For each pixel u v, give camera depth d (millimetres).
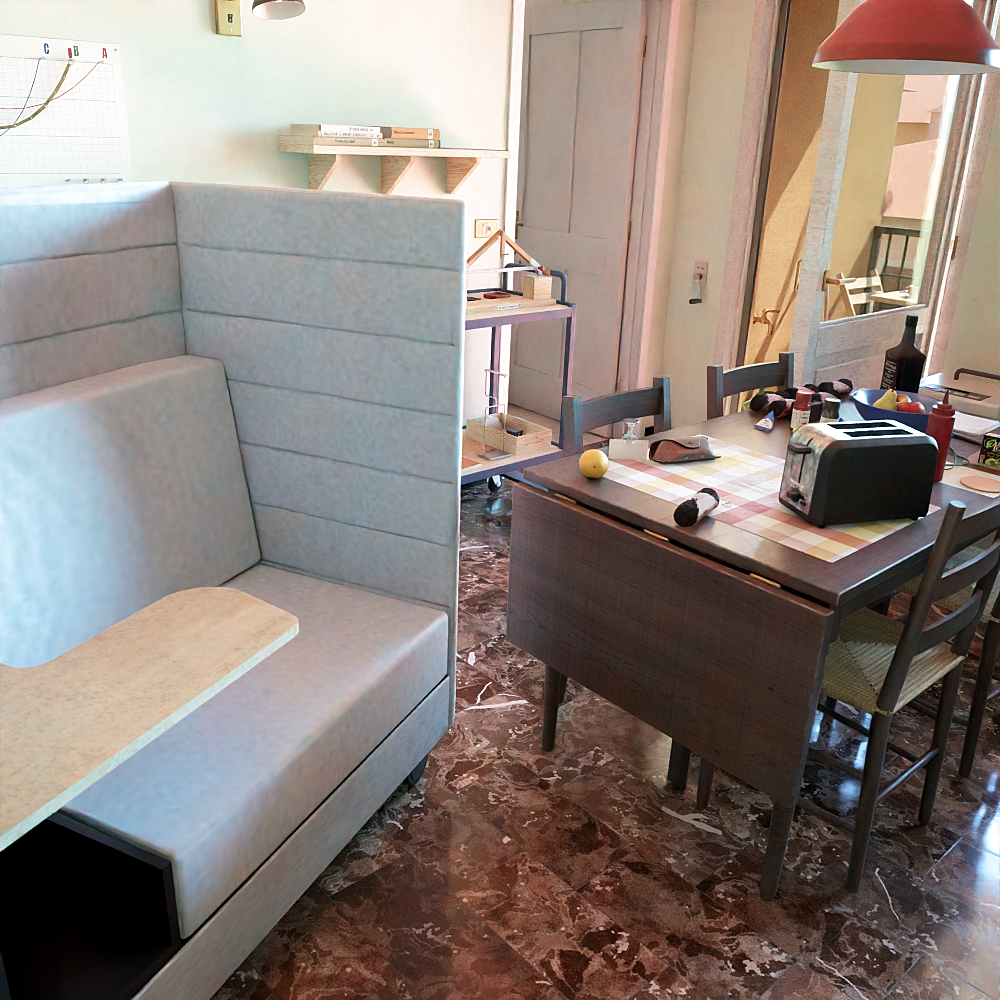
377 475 2070
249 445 2200
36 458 1694
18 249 1729
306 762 1640
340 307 1973
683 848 2044
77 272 1861
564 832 2078
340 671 1843
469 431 3771
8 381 1762
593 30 4387
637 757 2344
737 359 4658
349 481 2108
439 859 1985
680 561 1765
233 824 1469
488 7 3449
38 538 1699
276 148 3064
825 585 1586
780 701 1659
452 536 2041
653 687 1890
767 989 1703
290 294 2015
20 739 1206
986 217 3467
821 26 4661
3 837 1044
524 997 1669
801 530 1811
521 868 1969
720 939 1809
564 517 1981
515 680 2658
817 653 1580
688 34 4198
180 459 2017
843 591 1569
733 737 1759
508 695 2585
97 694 1310
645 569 1838
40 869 1479
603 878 1951
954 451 2330
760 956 1773
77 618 1786
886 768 2337
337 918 1822
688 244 4495
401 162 3253
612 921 1843
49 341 1832
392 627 2017
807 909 1889
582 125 4564
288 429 2133
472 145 3586
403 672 1932
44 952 1366
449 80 3430
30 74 2515
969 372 3425
